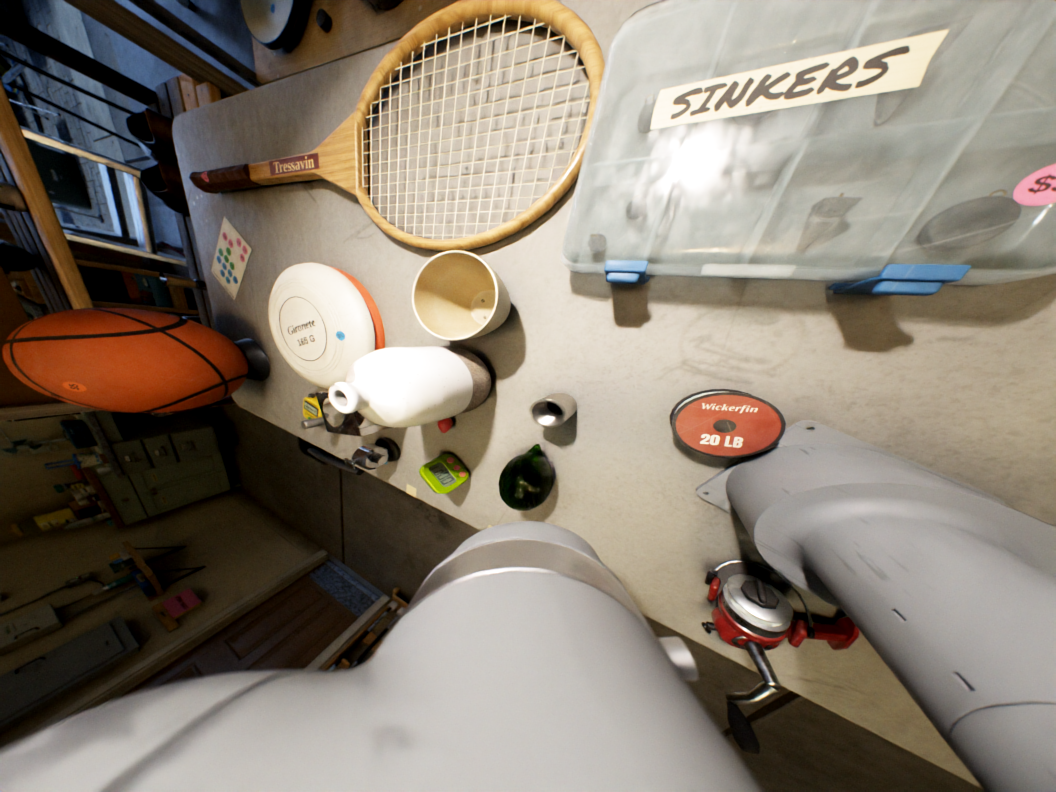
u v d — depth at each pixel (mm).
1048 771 68
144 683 1668
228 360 477
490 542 87
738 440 213
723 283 207
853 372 190
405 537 1909
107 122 2039
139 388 393
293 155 361
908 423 186
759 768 1176
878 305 176
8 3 2062
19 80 2548
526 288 275
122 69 1745
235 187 408
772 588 235
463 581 66
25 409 479
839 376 194
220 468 2932
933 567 113
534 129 232
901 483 143
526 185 247
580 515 328
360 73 286
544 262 260
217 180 405
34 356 341
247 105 371
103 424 1990
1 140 391
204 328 468
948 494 137
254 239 454
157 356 395
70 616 1832
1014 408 165
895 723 244
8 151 392
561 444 311
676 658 68
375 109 290
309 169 328
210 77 499
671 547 288
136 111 1818
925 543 123
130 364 378
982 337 162
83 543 2331
